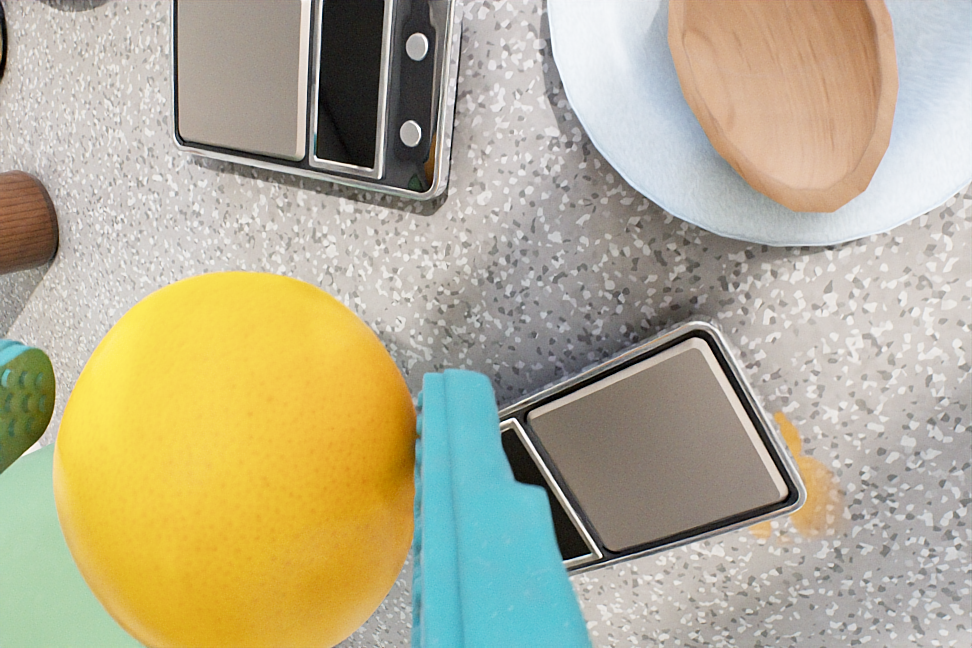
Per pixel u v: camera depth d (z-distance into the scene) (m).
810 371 0.175
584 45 0.162
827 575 0.188
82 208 0.301
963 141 0.130
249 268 0.258
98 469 0.079
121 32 0.257
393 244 0.224
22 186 0.300
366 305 0.237
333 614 0.087
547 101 0.187
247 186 0.247
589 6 0.159
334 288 0.241
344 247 0.234
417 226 0.218
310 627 0.085
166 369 0.084
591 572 0.226
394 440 0.096
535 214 0.199
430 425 0.083
